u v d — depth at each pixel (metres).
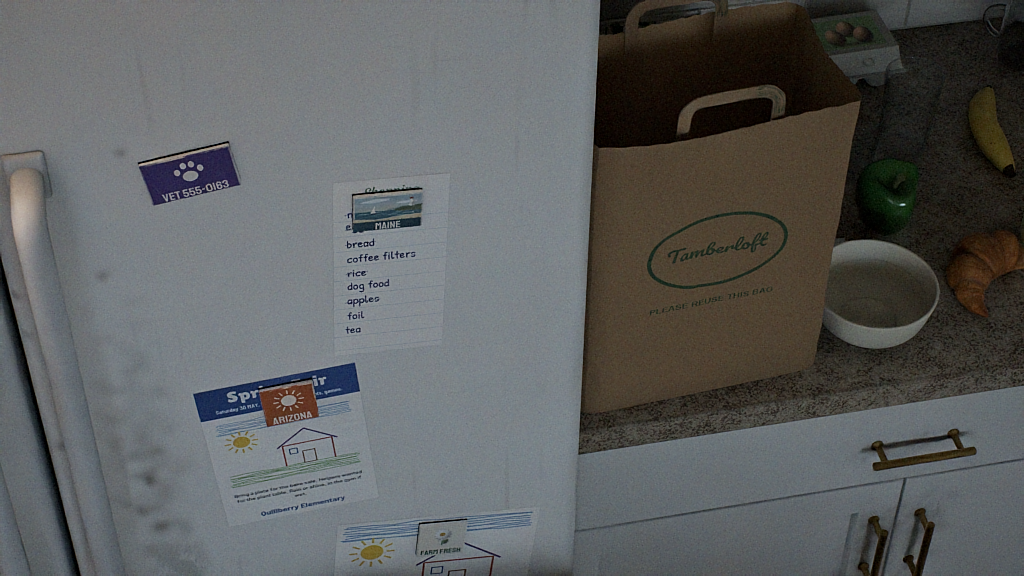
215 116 1.521
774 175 1.957
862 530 2.386
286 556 1.928
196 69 1.485
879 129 2.510
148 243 1.599
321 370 1.749
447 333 1.750
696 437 2.188
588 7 1.523
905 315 2.246
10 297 1.699
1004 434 2.308
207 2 1.444
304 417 1.780
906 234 2.365
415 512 1.922
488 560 2.002
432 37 1.511
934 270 2.320
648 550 2.335
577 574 2.325
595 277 1.991
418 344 1.752
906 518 2.388
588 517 2.251
